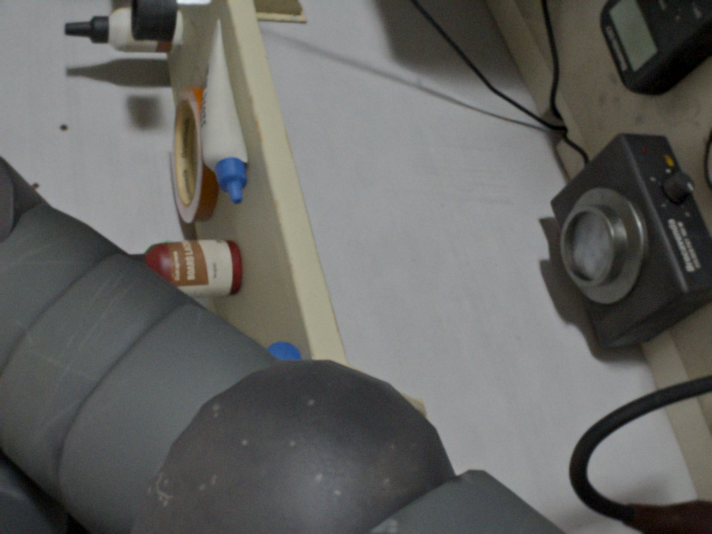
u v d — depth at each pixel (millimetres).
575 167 703
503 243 644
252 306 440
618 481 563
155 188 560
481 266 623
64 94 575
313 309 374
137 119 585
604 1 652
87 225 60
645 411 274
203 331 52
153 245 445
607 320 591
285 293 391
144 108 593
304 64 673
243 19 459
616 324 582
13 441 52
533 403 573
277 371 51
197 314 53
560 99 716
